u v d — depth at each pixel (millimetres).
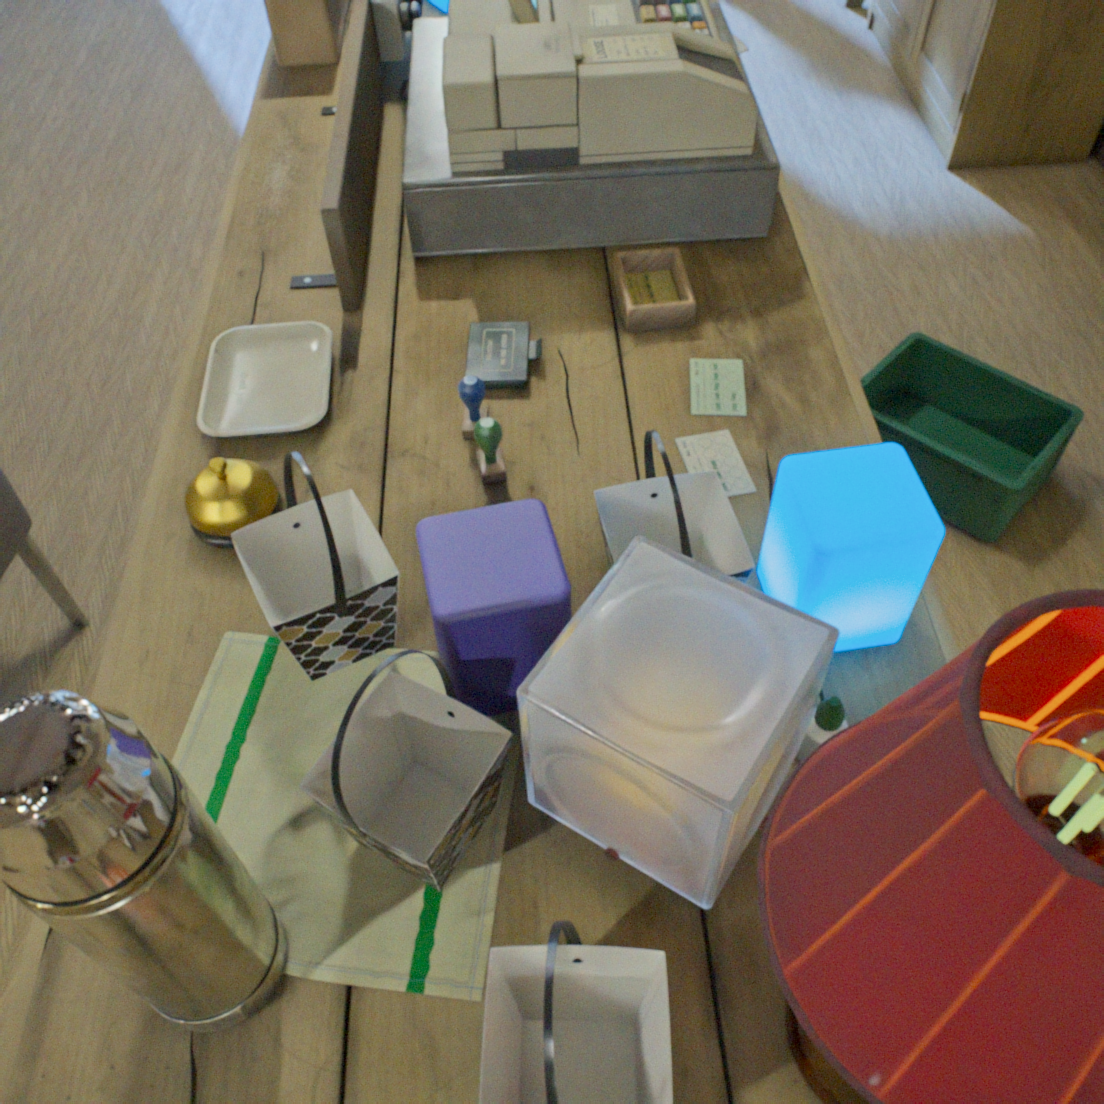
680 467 967
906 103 3191
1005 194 2855
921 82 3081
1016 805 324
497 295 1144
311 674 815
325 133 1382
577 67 1051
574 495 949
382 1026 660
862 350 2454
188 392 1057
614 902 707
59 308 2660
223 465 887
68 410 2408
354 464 983
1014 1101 386
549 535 736
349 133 1132
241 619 870
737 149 1108
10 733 449
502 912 705
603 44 1079
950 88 2893
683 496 836
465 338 1098
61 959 693
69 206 2968
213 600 884
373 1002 670
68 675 1934
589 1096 630
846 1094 598
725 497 805
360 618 783
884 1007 404
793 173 2956
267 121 1408
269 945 649
